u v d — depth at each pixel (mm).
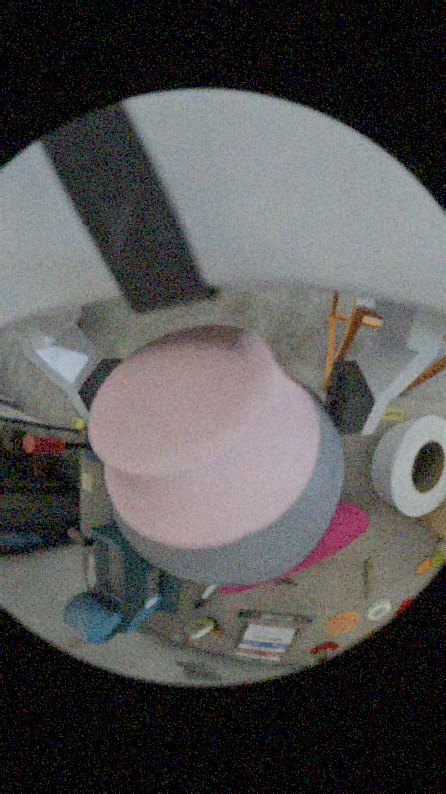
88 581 470
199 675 200
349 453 344
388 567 235
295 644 239
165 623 367
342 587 266
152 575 356
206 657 277
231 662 254
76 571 584
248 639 247
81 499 536
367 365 57
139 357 61
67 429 1521
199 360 51
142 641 315
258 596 327
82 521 523
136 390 51
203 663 250
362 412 54
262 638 243
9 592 270
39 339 55
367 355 58
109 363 78
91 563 478
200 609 356
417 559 204
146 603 325
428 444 229
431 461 224
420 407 296
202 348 54
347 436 352
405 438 226
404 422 278
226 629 316
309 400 55
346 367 62
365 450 332
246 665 236
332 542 217
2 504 796
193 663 248
